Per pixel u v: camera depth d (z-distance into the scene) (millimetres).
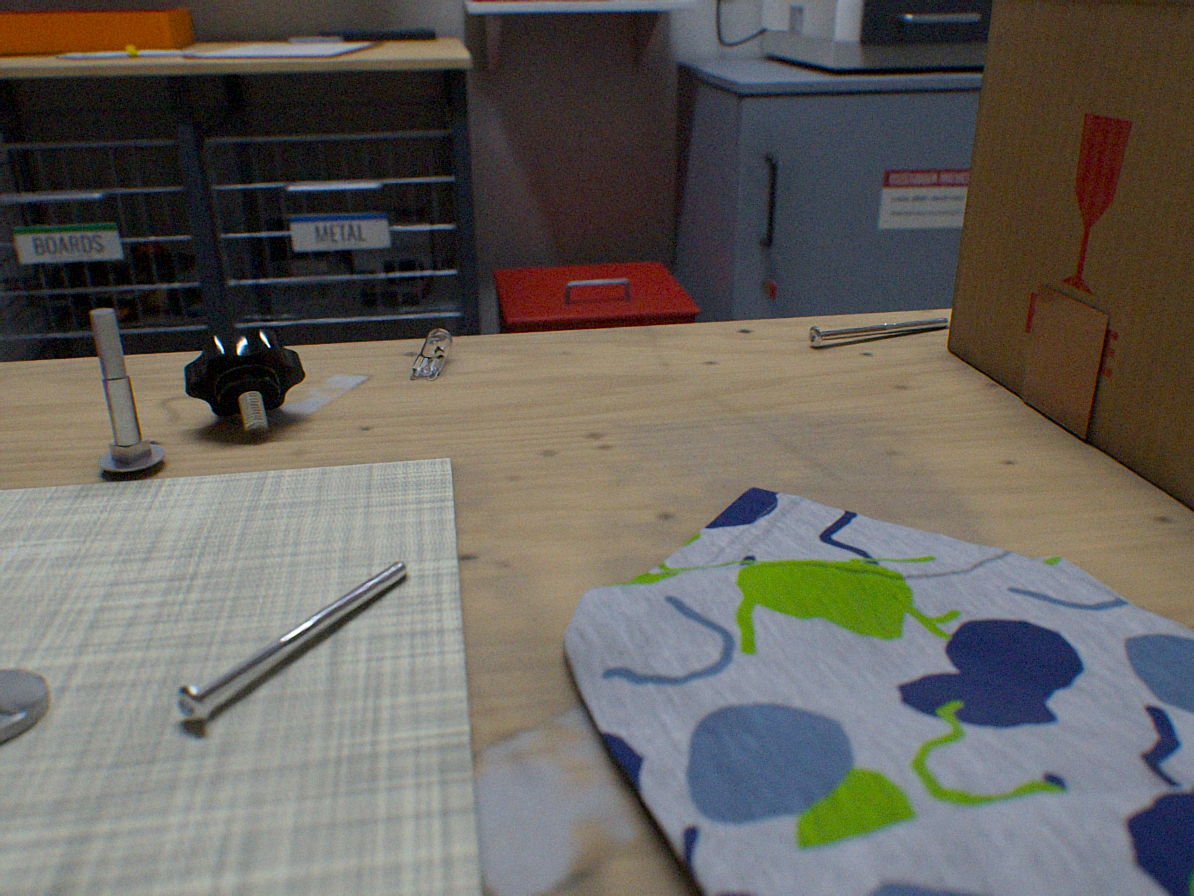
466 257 1708
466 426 462
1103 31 408
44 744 270
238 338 449
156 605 330
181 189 1620
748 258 1823
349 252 1982
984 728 251
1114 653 297
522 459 430
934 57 1773
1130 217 401
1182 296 378
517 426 462
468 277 1722
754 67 1949
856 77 1747
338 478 412
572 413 475
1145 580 341
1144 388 402
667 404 484
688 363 534
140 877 230
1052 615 315
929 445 440
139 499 397
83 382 517
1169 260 383
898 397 489
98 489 405
